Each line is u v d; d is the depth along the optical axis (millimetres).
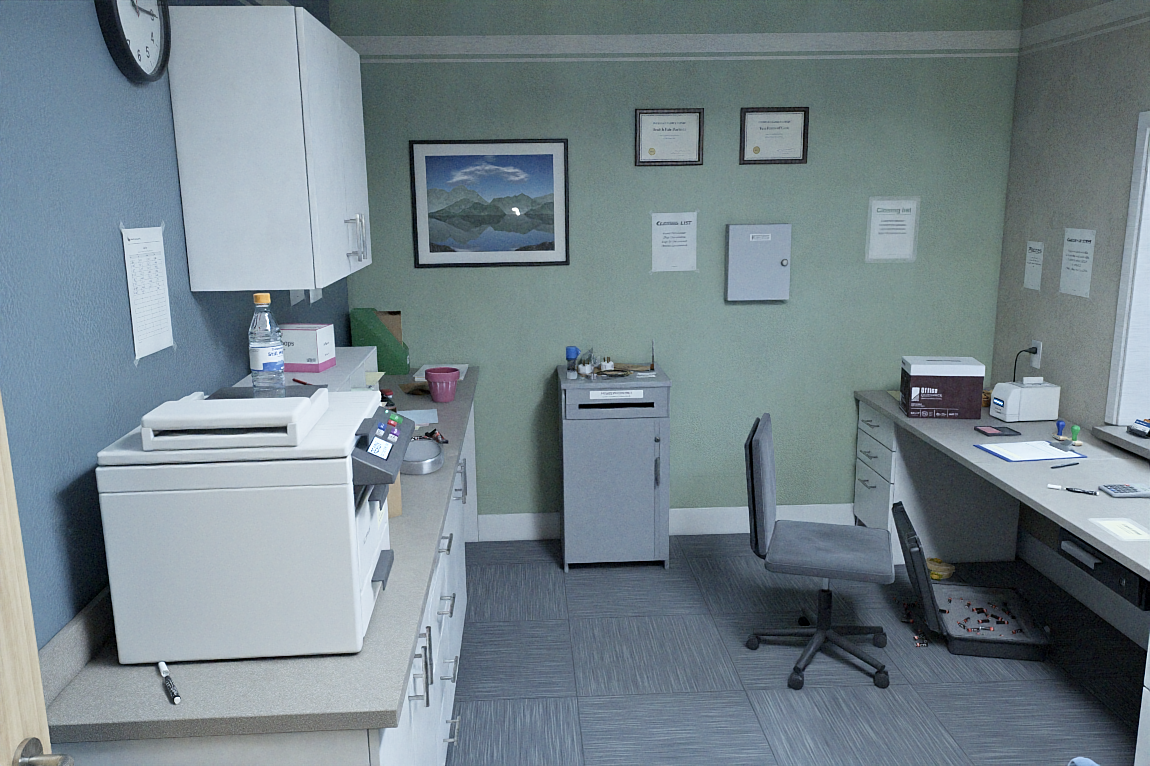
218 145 2282
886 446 4320
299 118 2278
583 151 4361
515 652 3589
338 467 1655
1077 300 3948
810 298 4561
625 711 3177
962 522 4339
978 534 4355
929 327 4621
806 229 4490
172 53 2233
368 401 1984
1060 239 4062
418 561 2172
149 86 2130
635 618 3856
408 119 4292
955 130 4428
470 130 4316
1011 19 4336
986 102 4408
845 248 4518
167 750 1563
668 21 4261
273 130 2281
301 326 2762
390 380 4239
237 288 2355
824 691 3286
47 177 1664
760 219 4469
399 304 4466
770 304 4557
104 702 1595
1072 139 3960
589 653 3573
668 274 4501
